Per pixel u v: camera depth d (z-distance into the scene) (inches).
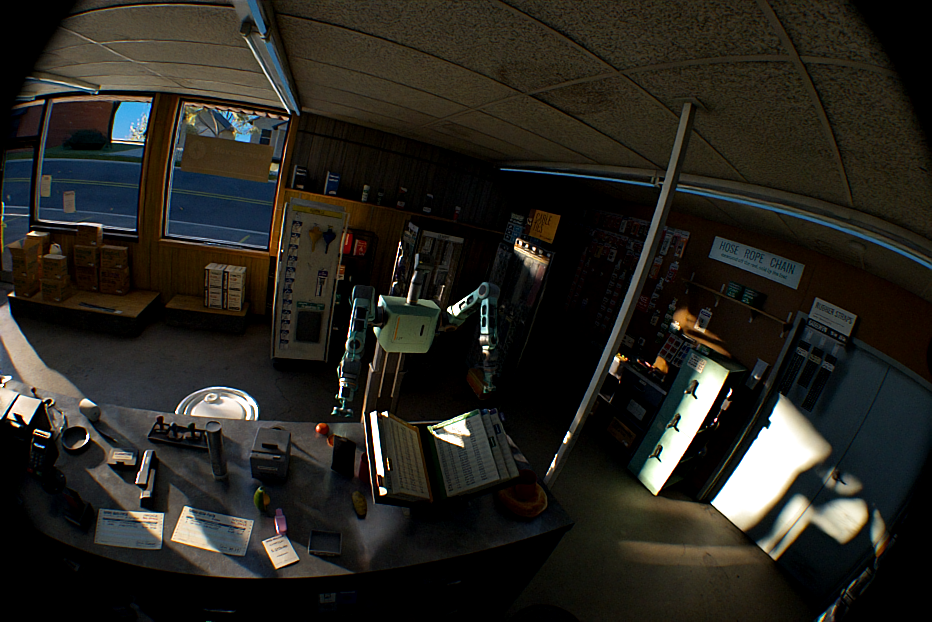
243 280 142.66
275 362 127.31
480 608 58.75
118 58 50.73
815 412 79.62
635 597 67.62
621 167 91.70
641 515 99.19
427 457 49.28
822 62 15.76
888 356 55.95
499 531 43.79
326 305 127.65
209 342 128.31
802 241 80.94
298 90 91.56
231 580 26.08
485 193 183.60
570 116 63.42
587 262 184.04
